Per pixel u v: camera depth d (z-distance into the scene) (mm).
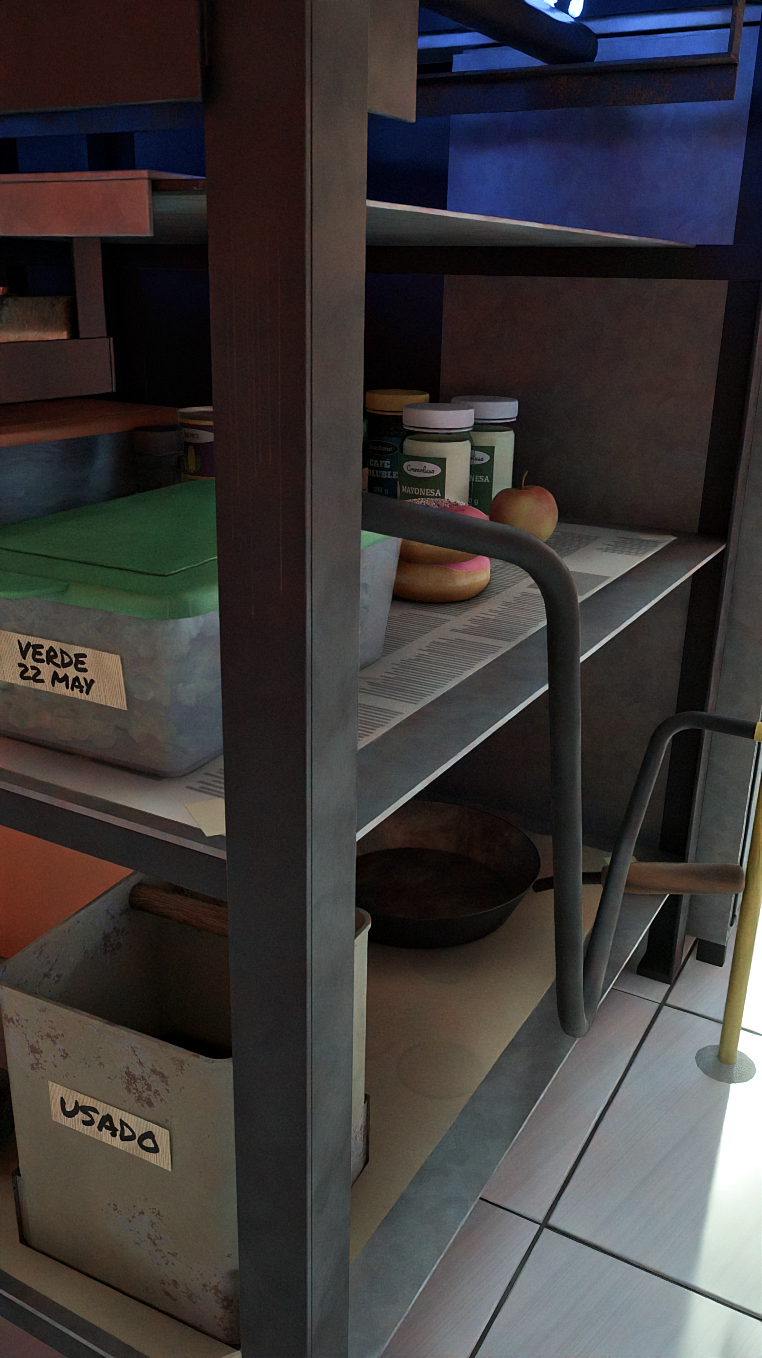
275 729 429
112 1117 619
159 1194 622
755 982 1224
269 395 386
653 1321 822
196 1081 579
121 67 368
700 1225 906
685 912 1205
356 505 423
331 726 438
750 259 991
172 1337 644
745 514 1088
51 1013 616
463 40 1087
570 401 1141
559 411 1150
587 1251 880
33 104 389
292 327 373
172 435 956
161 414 1082
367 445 1114
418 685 663
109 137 1291
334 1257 542
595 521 1131
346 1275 559
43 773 536
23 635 533
